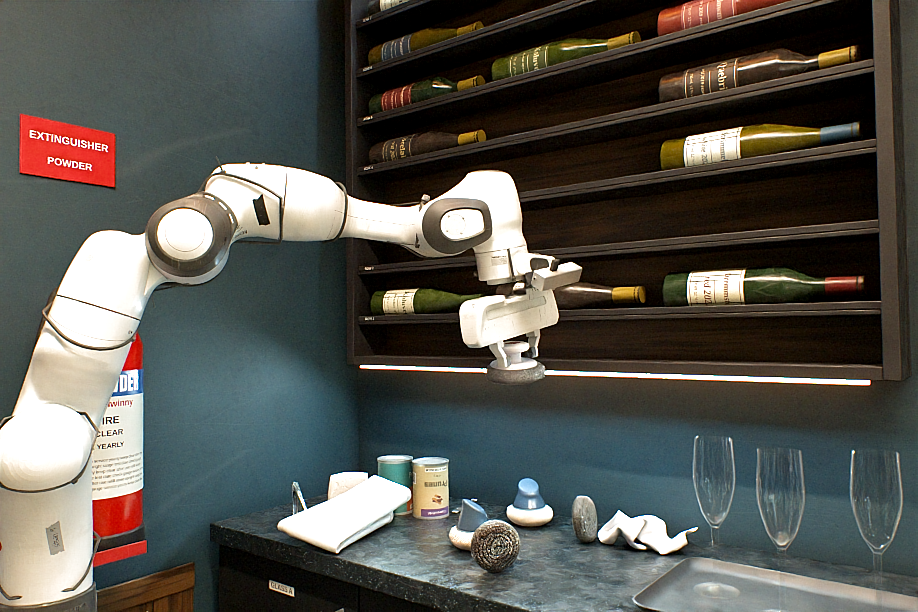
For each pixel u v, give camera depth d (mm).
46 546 894
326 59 1735
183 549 1399
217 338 1473
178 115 1417
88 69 1279
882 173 980
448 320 1465
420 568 1120
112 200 1307
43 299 1208
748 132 1123
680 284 1183
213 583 1450
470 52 1499
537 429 1465
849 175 1104
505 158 1484
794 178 1153
